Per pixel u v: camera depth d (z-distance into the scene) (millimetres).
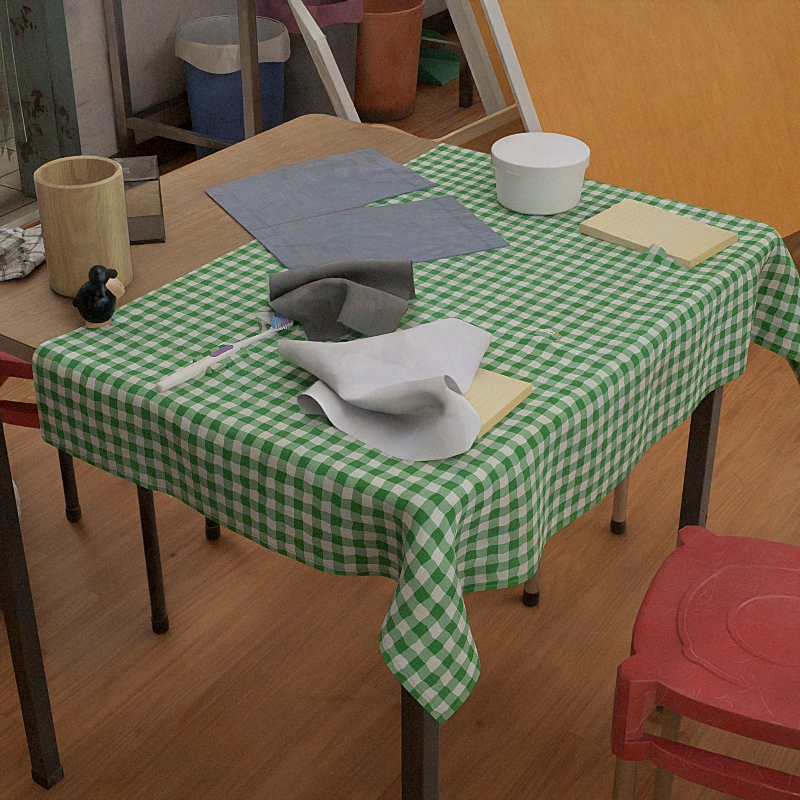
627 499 2520
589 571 2341
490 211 1740
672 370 1515
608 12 2798
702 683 1419
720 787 1432
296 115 3916
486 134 3288
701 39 2871
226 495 1335
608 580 2321
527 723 2037
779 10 2879
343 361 1322
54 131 3564
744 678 1425
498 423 1314
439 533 1202
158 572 2151
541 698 2081
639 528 2444
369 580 2324
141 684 2111
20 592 1773
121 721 2044
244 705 2072
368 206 1755
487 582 1316
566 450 1353
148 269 1604
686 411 1574
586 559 2369
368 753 1987
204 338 1460
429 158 1894
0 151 4014
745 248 1640
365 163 1876
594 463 1404
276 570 2348
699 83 2919
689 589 1546
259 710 2063
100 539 2424
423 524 1200
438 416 1245
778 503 2507
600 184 1809
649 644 1468
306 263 1609
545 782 1939
